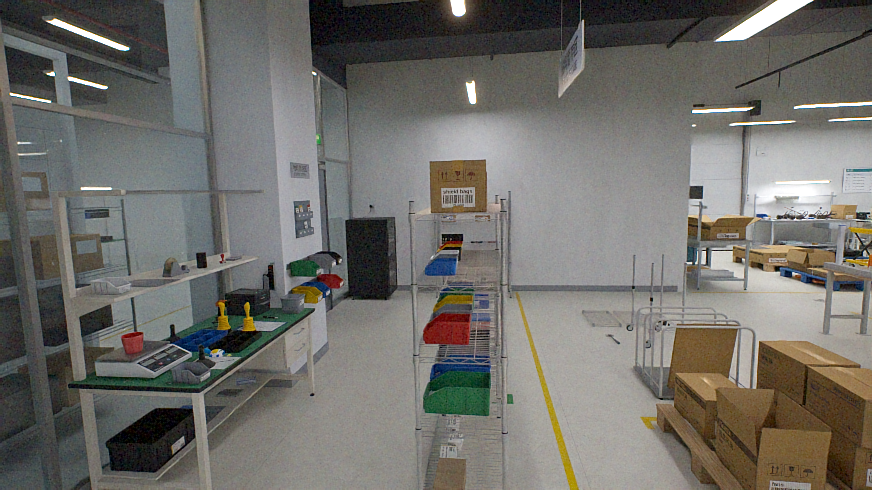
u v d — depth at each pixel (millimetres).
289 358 3251
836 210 10113
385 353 4613
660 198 6801
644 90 6649
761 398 2450
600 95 6738
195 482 2612
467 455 2807
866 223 10046
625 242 6946
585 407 3377
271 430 3166
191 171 3742
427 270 2232
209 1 3547
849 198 10566
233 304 3561
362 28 5519
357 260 6827
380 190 7360
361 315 6058
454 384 2404
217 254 3487
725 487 2235
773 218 10702
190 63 3630
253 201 3701
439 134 7124
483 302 4116
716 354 3433
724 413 2394
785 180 10700
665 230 6847
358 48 5769
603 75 6699
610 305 6235
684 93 6582
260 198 3690
